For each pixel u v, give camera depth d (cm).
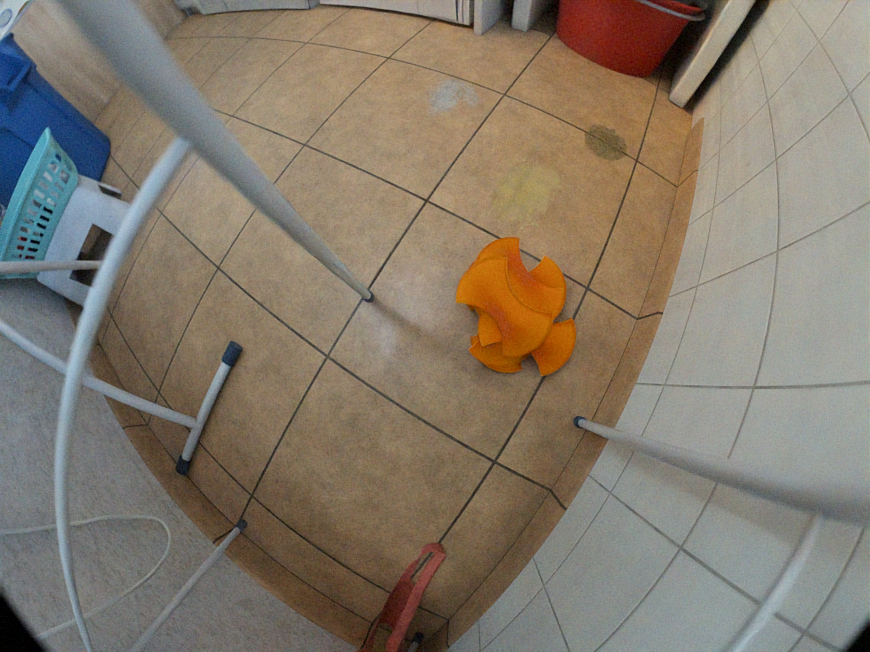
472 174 57.3
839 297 11.3
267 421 48.7
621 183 55.7
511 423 47.1
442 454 46.5
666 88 62.3
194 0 80.7
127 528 24.2
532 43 66.7
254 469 46.7
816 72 13.5
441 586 40.6
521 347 43.6
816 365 12.1
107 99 84.1
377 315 52.1
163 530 30.2
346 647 30.3
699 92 58.6
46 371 29.9
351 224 56.3
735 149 34.5
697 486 18.7
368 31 71.2
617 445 35.5
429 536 43.2
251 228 57.6
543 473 44.8
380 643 33.9
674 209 52.7
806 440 10.4
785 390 14.5
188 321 53.9
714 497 16.1
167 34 93.8
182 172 63.8
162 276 56.9
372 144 60.3
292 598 35.2
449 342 50.5
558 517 36.7
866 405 6.2
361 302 52.8
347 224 56.3
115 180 67.8
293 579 40.0
